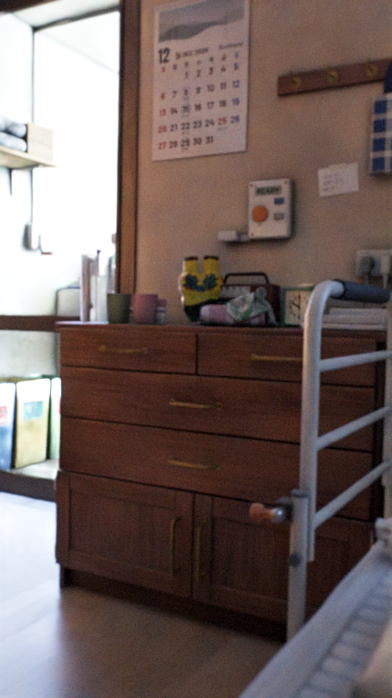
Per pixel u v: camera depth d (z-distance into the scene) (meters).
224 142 2.061
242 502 1.558
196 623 1.662
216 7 2.058
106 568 1.758
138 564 1.715
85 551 1.798
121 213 2.254
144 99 2.203
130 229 2.238
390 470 1.319
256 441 1.535
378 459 1.420
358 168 1.867
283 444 1.503
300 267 1.960
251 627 1.613
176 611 1.716
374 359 1.167
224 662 1.478
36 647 1.526
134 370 1.721
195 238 2.127
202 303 1.897
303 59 1.934
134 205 2.227
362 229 1.867
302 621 0.881
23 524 2.405
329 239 1.914
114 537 1.749
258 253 2.023
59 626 1.630
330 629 0.479
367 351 1.404
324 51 1.903
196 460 1.614
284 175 1.974
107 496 1.749
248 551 1.561
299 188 1.953
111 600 1.784
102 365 1.742
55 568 1.999
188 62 2.112
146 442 1.683
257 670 1.447
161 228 2.188
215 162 2.083
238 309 1.664
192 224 2.131
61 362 1.809
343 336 1.436
